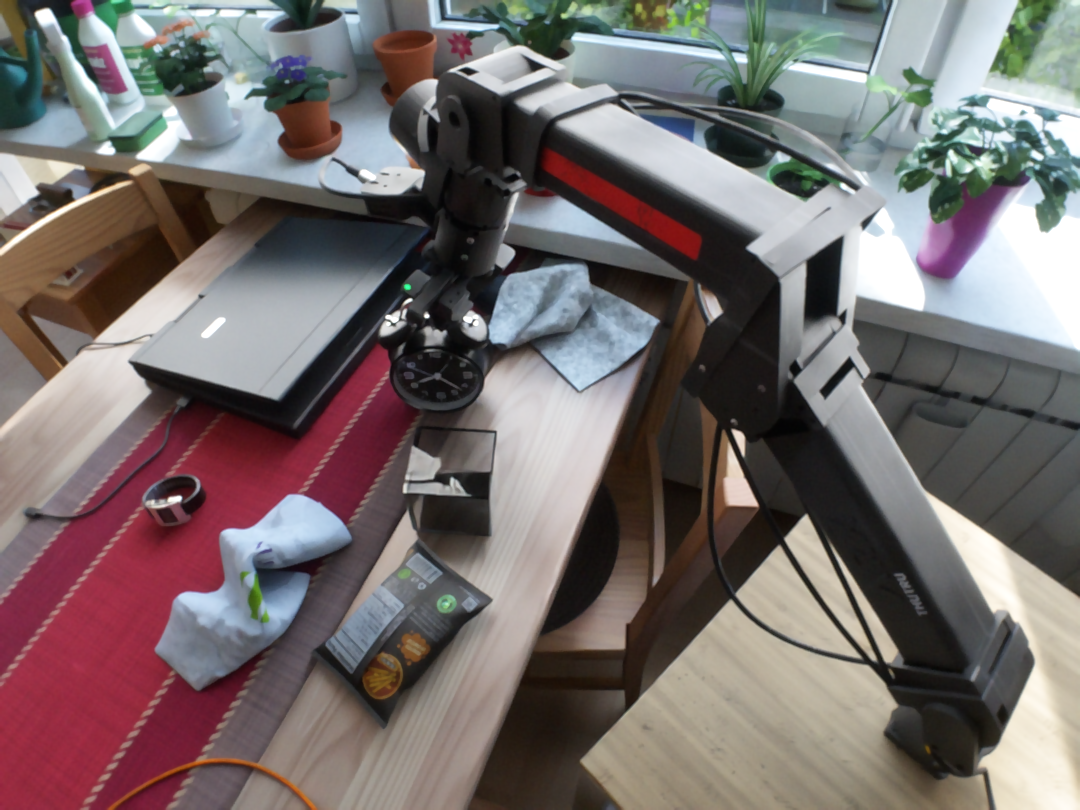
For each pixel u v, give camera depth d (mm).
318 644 531
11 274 814
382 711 479
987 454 982
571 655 855
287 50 992
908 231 790
